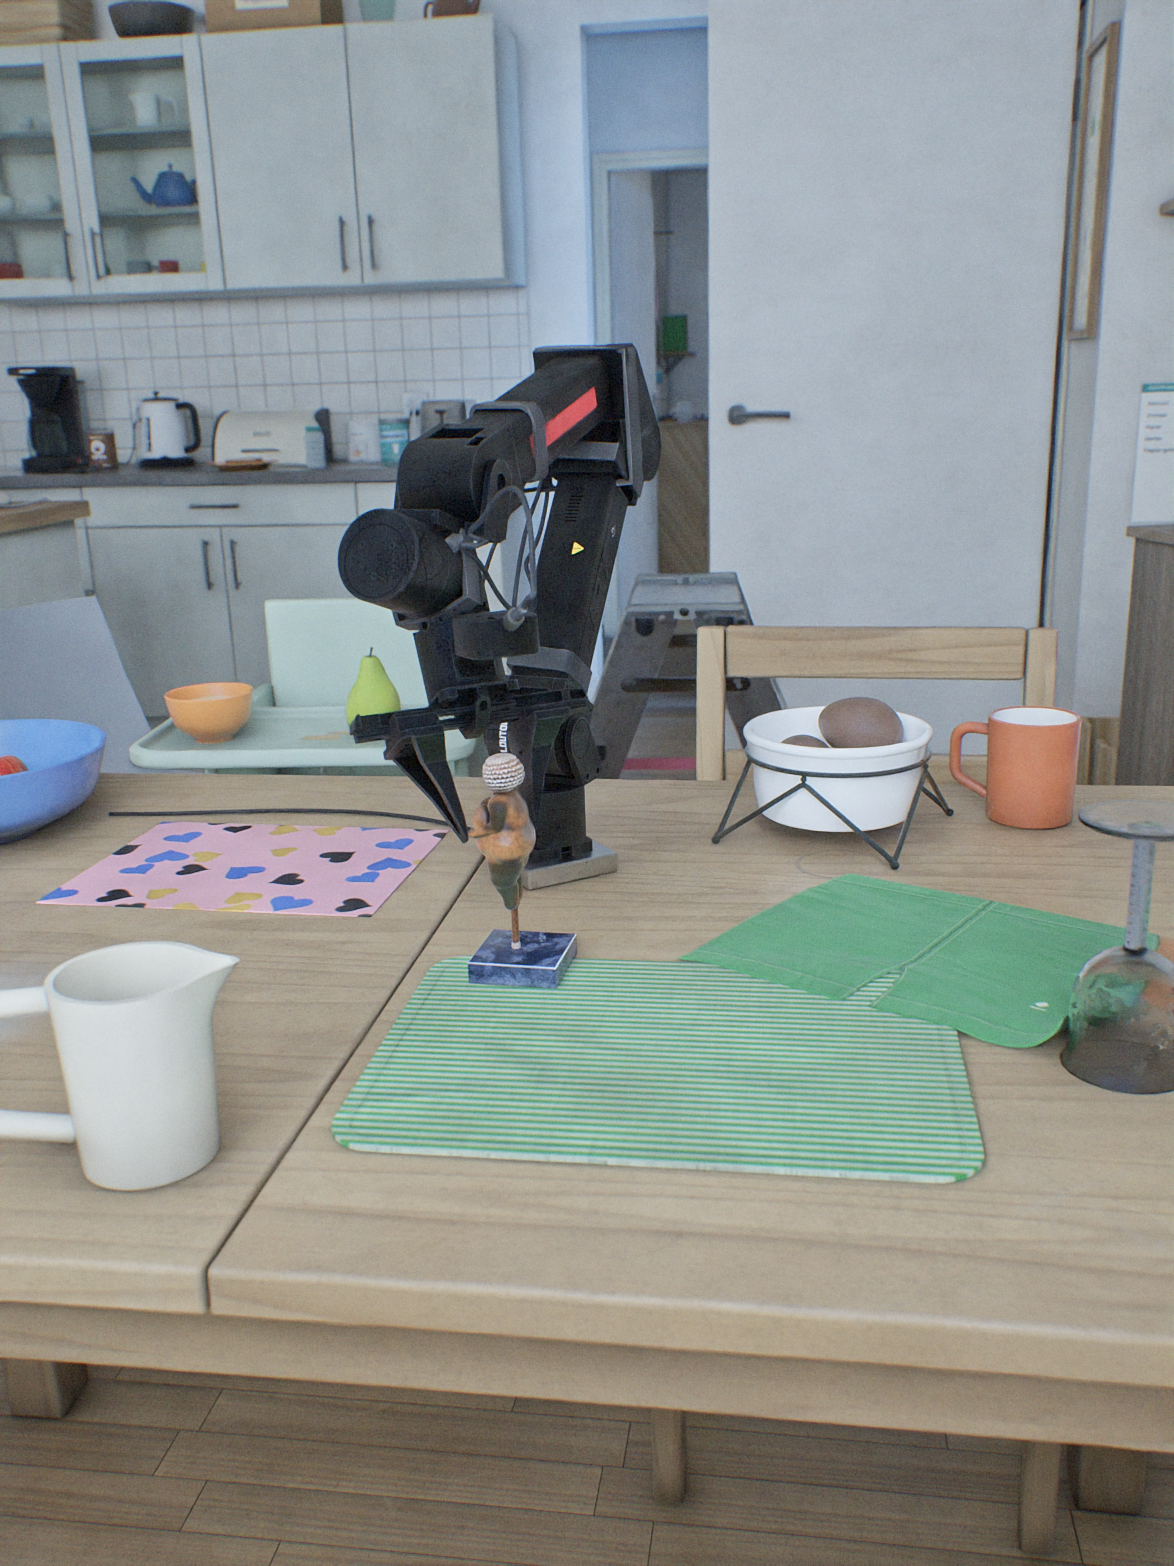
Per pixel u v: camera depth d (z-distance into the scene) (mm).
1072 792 1248
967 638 1576
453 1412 1620
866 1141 741
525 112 4455
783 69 3288
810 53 3276
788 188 3360
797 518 3579
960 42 3256
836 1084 802
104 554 4477
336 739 1751
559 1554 1421
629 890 1128
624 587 6651
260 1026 906
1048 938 1000
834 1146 738
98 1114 709
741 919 1060
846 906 1073
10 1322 772
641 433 1165
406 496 971
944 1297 621
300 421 4568
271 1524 1471
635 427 1151
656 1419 1453
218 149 4290
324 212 4296
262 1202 710
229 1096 817
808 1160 725
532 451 1031
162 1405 1647
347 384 4776
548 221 4537
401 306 4675
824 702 3712
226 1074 844
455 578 941
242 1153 756
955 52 3262
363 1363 745
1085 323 3178
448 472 952
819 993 917
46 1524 1482
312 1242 675
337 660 2121
